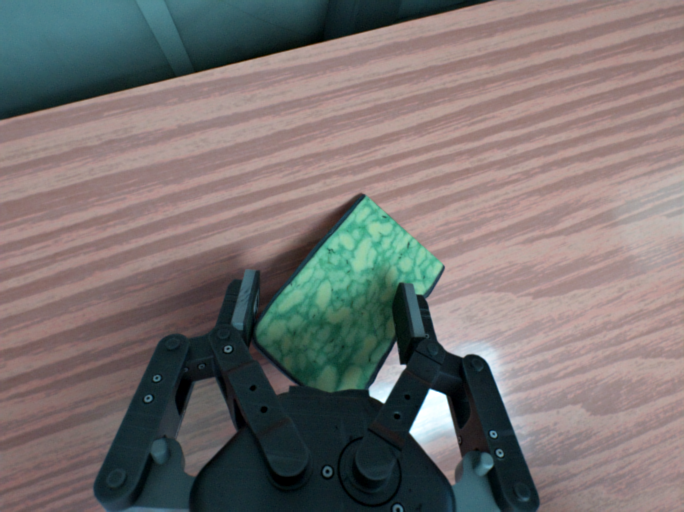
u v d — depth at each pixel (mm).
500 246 240
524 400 236
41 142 201
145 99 211
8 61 493
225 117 217
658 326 255
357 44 232
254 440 124
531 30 253
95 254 202
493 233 239
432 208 234
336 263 205
